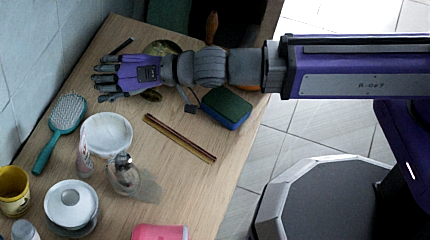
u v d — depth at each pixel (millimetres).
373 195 1703
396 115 1172
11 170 1058
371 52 1034
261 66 1071
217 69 1085
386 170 1750
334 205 1685
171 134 1194
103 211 1100
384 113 1211
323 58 1041
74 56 1288
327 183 1726
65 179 1138
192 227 1081
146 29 1361
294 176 1743
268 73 1065
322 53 1046
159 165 1156
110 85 1178
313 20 2453
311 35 1075
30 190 1124
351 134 2132
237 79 1090
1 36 937
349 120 2167
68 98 1227
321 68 1032
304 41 1032
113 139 1178
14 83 1046
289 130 2142
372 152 2089
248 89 1247
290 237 1630
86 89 1262
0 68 974
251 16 2414
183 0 1716
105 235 1072
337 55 1042
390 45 1038
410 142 1134
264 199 1761
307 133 2135
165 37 1347
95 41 1339
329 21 2450
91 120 1193
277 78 1075
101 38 1345
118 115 1197
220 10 2473
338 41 1025
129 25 1368
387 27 2431
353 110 2193
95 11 1311
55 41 1155
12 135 1122
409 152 1138
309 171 1748
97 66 1197
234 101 1203
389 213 1661
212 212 1099
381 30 2421
